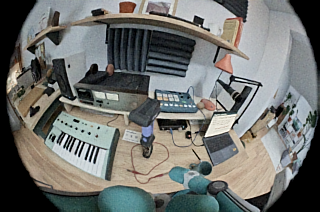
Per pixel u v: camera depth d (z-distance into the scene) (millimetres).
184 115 509
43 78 365
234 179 637
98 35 438
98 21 285
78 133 306
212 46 564
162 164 369
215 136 550
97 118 500
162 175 308
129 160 350
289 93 1165
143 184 261
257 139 1303
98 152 294
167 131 558
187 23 320
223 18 421
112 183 221
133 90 396
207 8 388
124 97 382
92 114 511
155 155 407
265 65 560
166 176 314
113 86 391
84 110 497
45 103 236
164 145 469
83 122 371
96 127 382
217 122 506
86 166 209
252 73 723
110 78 448
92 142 307
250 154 978
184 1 367
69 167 169
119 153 366
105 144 327
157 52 563
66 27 291
